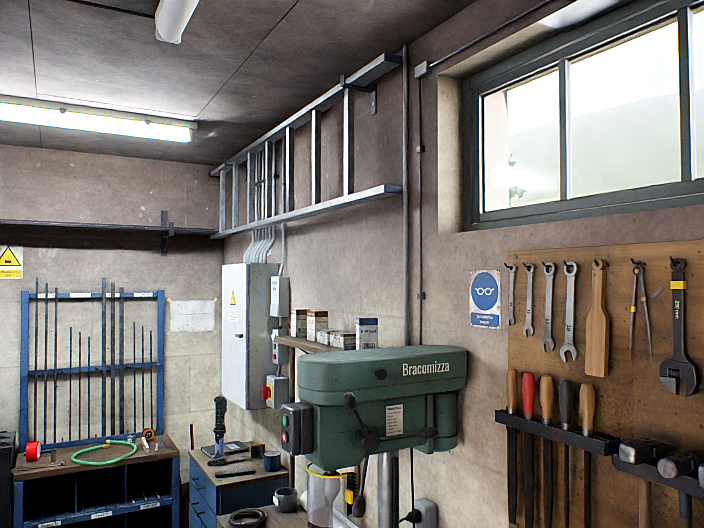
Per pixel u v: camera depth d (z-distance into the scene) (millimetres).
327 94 2046
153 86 2156
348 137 1938
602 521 1111
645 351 1036
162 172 3492
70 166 3227
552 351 1231
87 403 3245
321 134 2355
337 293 2204
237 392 2754
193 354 3565
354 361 1265
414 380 1348
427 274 1676
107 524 3107
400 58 1717
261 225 2704
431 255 1660
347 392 1185
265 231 2879
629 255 1068
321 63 1928
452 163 1665
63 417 3179
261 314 2692
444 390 1397
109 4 1510
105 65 1942
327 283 2285
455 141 1673
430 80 1675
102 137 2922
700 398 946
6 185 3062
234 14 1571
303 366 1283
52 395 3153
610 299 1104
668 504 992
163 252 3466
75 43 1759
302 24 1632
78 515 2740
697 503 947
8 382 3045
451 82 1671
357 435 1280
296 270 2577
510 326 1345
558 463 1211
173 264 3514
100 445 3006
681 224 997
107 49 1807
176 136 2592
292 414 1238
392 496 1377
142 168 3432
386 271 1882
